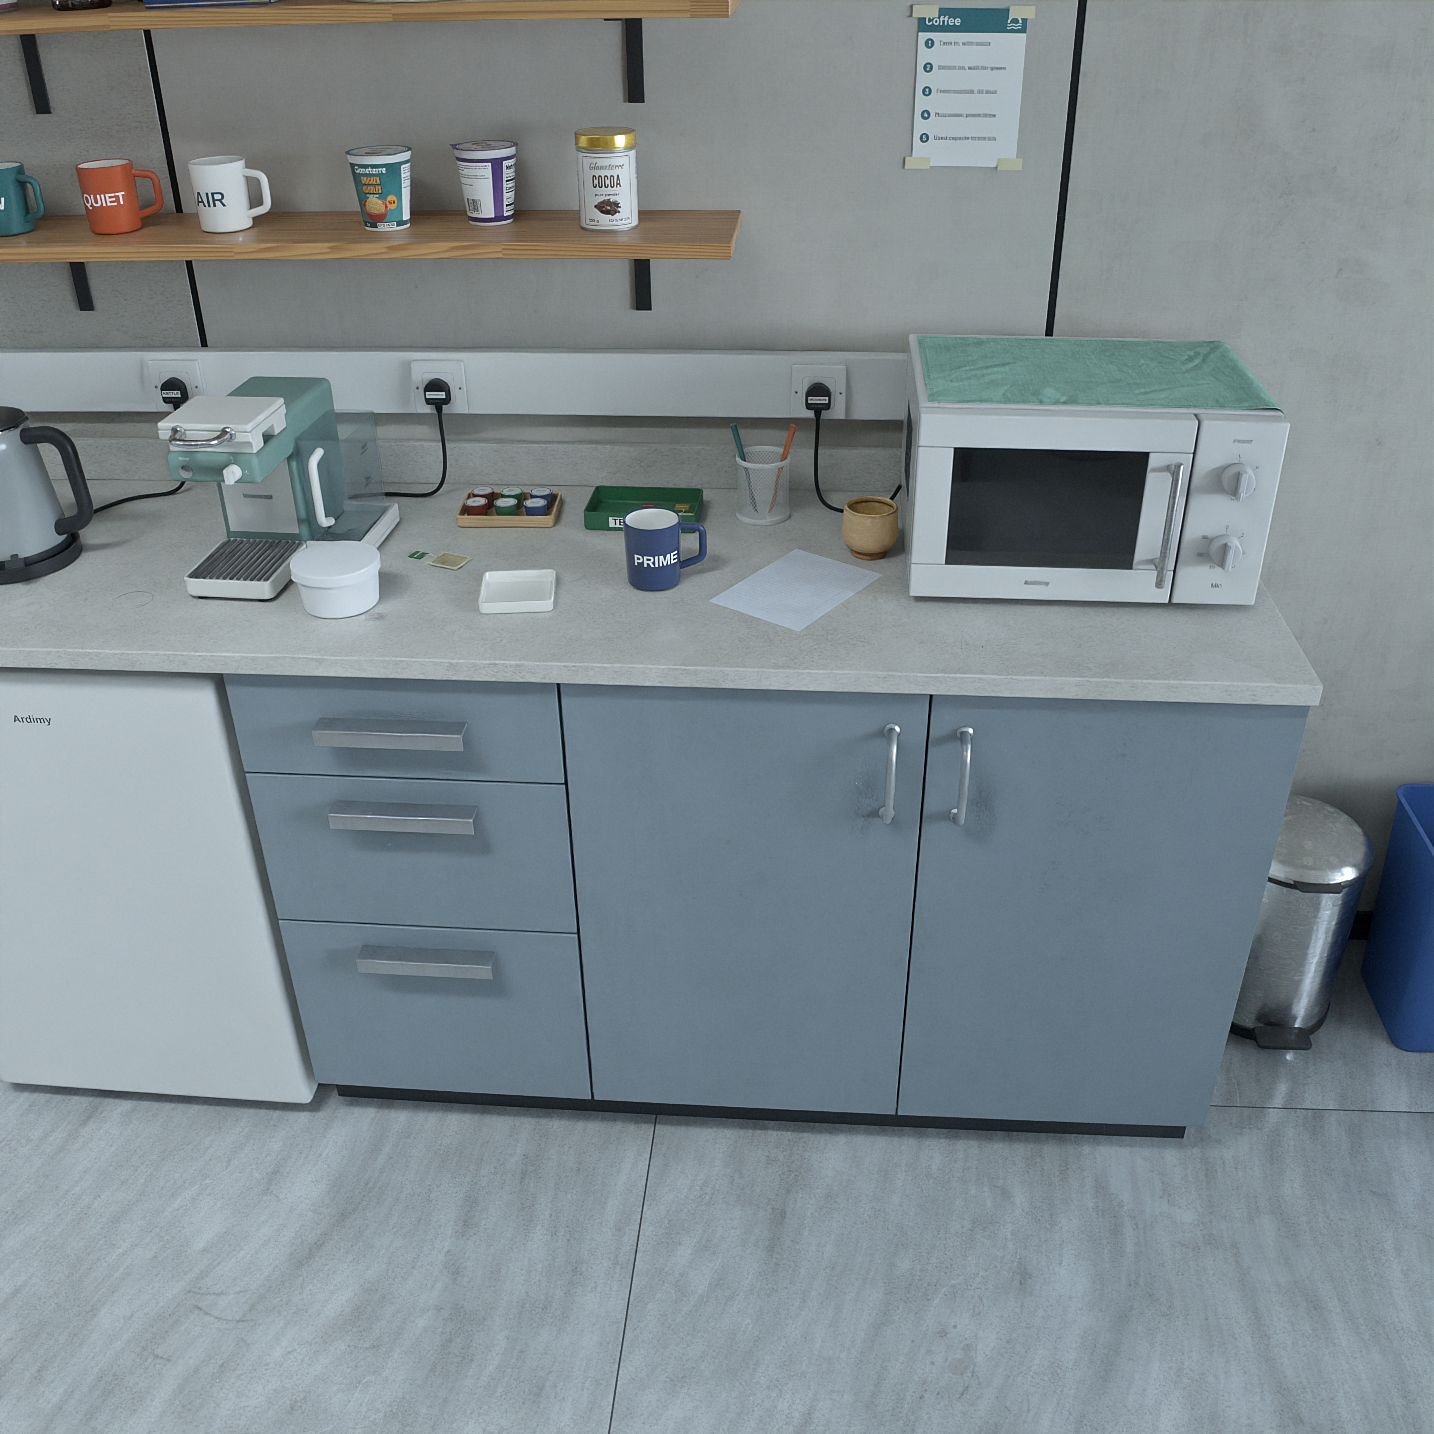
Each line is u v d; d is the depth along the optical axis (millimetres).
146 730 1869
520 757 1835
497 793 1868
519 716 1801
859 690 1719
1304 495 2179
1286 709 1709
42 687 1846
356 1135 2232
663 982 2020
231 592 1879
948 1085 2085
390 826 1868
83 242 1919
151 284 2145
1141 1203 2098
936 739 1771
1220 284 2022
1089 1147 2195
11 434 1896
